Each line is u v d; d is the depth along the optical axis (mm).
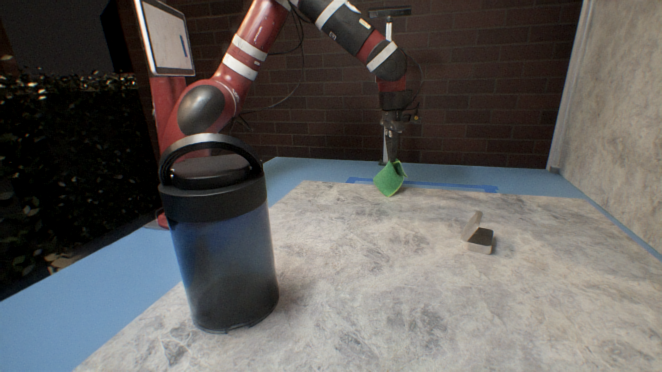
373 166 1398
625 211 809
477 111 1570
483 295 568
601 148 942
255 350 466
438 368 430
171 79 761
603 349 452
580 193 1027
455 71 1533
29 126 2038
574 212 889
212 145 428
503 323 503
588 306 535
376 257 696
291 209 962
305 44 1682
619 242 729
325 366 437
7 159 2233
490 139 1600
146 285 624
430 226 831
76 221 2272
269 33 919
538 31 1388
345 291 589
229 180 443
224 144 433
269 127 1917
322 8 729
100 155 2399
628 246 712
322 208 963
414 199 1013
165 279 641
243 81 949
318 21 753
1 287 1504
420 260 680
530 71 1449
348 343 474
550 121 1499
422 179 1207
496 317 516
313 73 1726
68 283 637
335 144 1840
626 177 815
